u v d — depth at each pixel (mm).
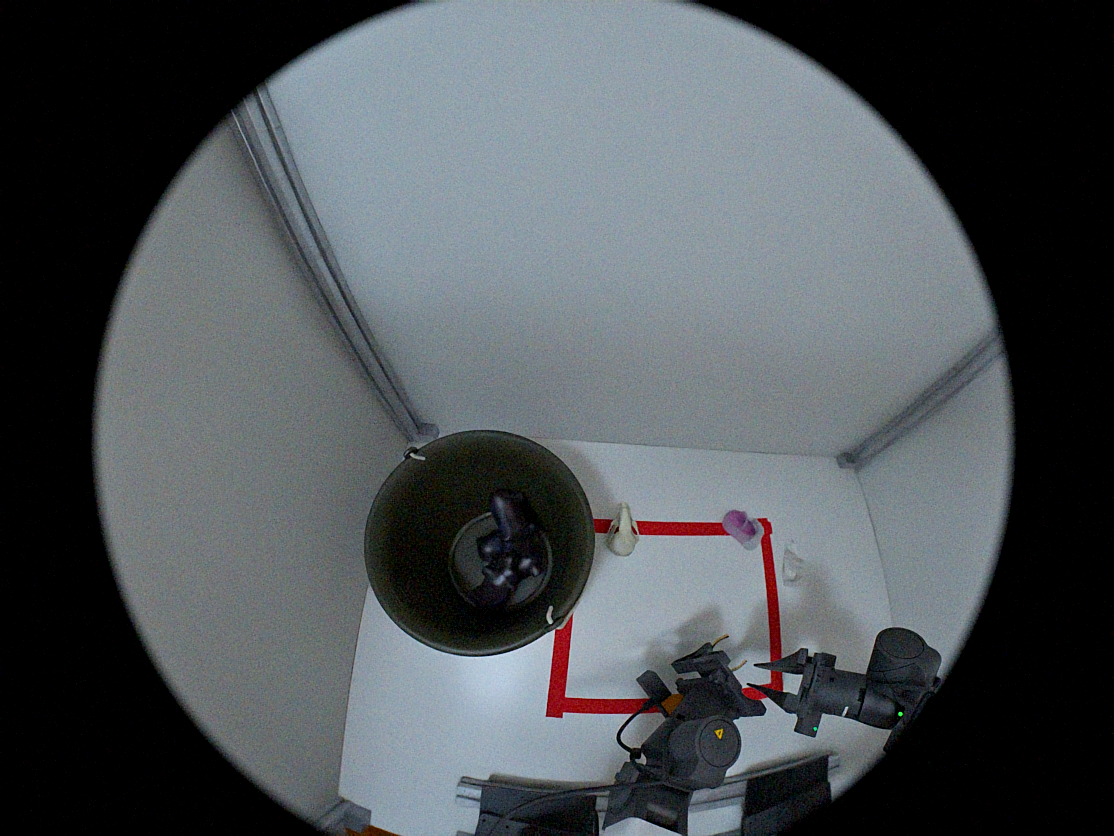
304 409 381
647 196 276
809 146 179
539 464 457
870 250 247
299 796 218
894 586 463
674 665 355
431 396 633
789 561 549
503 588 475
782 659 284
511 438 463
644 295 394
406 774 341
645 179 259
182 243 148
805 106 147
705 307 394
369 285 396
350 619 472
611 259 353
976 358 288
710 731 195
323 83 152
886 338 350
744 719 390
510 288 404
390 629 501
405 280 392
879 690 158
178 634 153
